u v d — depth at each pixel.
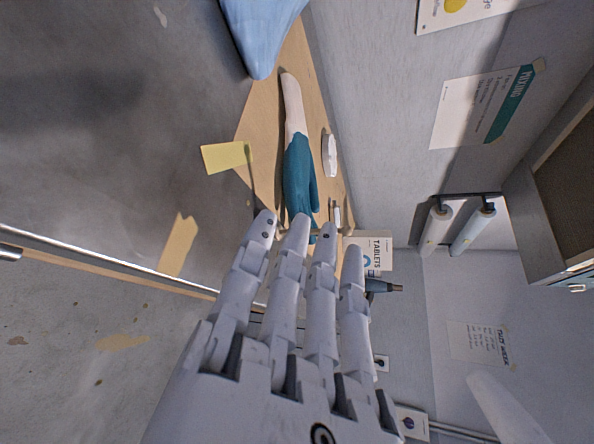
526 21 0.480
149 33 0.150
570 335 1.230
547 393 1.165
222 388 0.055
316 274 0.115
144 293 1.066
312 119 0.505
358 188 1.099
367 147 0.856
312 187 0.394
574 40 0.497
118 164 0.131
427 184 1.001
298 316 0.404
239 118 0.244
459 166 0.879
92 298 0.875
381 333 1.505
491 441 1.152
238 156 0.240
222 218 0.215
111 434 0.928
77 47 0.114
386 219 1.338
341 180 0.856
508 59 0.545
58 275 0.785
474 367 1.293
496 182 0.930
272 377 0.071
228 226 0.224
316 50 0.549
